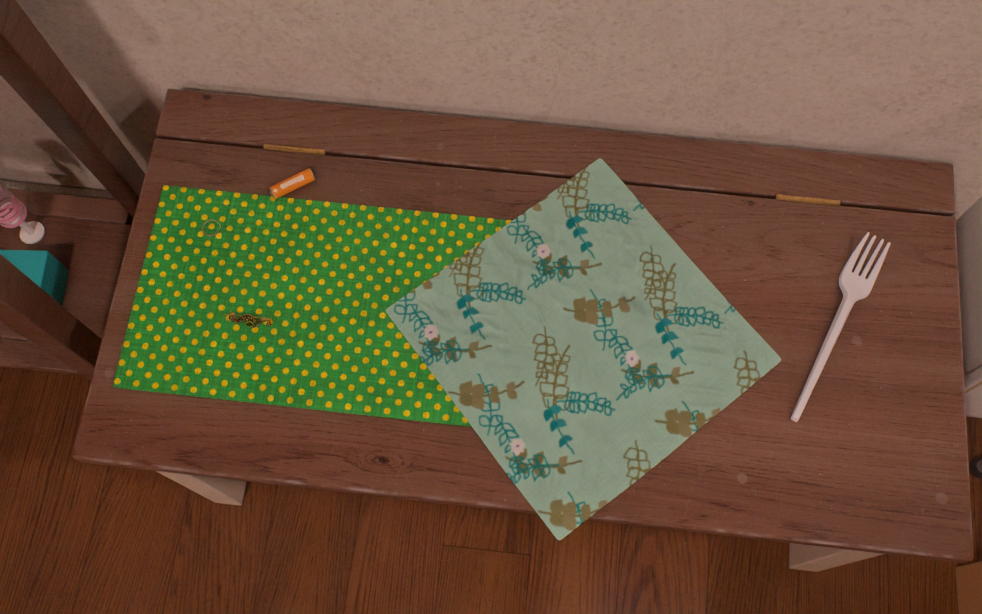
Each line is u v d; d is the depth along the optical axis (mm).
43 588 1377
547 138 1096
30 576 1383
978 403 1386
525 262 1040
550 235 1052
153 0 1000
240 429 985
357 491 967
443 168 1084
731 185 1075
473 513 1409
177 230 1058
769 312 1024
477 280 1035
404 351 1010
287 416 990
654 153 1089
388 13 976
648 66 1011
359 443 980
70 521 1409
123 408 993
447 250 1048
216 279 1039
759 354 1008
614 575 1379
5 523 1409
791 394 994
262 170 1085
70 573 1384
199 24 1031
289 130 1102
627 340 1011
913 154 1114
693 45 969
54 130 1114
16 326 1059
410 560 1388
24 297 1020
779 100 1042
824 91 1017
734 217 1062
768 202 1068
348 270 1041
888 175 1078
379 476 968
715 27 938
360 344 1013
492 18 964
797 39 941
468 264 1041
